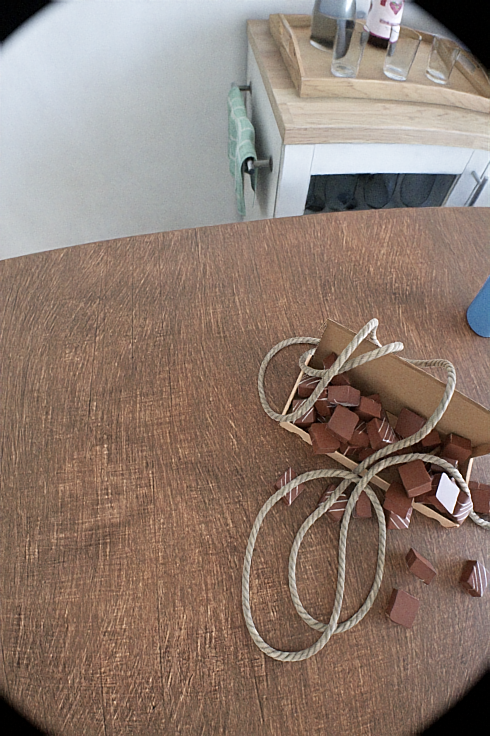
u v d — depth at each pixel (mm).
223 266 471
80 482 353
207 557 325
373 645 290
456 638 287
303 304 445
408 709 263
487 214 526
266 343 421
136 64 752
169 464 361
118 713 267
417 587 310
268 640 295
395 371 313
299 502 346
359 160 568
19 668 277
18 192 982
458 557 319
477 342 422
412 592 308
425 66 609
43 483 352
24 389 396
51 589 310
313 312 440
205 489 351
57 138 870
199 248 485
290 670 284
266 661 288
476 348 419
